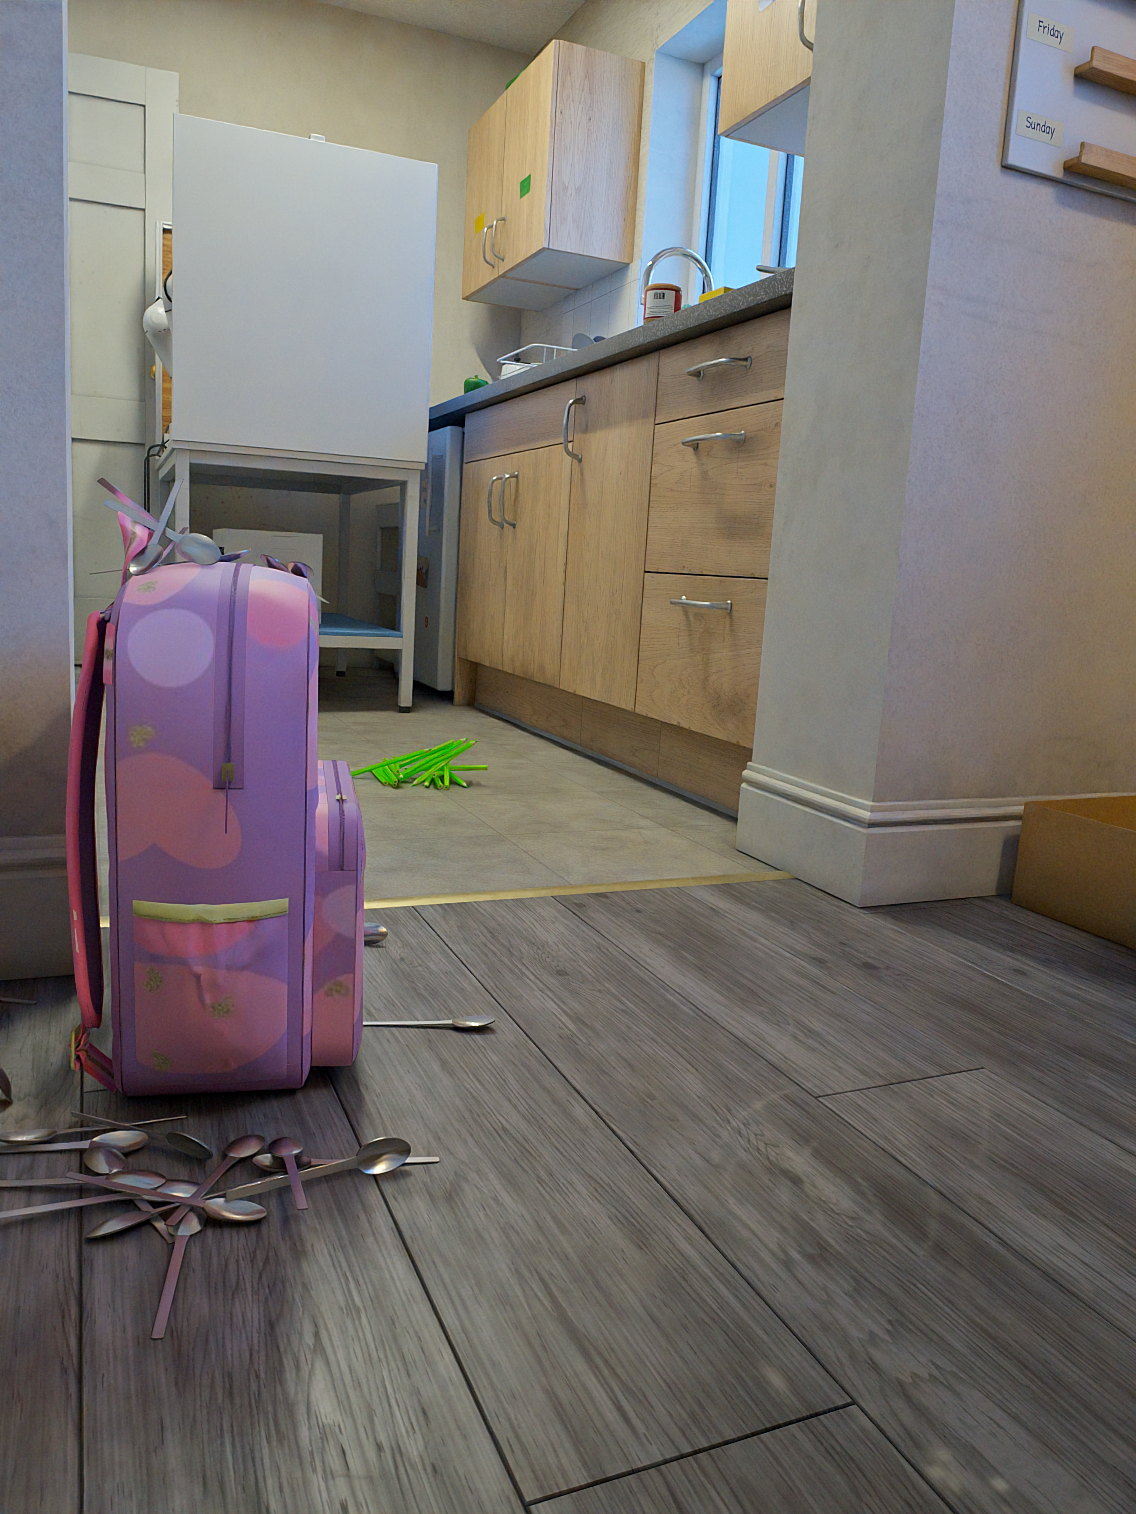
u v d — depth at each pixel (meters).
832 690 1.566
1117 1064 1.035
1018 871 1.544
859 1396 0.590
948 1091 0.960
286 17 3.832
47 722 1.064
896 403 1.431
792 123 2.322
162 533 0.895
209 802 0.795
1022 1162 0.846
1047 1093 0.966
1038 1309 0.670
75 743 0.802
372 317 2.874
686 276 3.483
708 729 1.979
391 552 4.334
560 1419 0.562
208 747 0.789
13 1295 0.629
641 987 1.163
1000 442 1.466
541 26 3.960
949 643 1.494
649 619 2.180
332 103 3.944
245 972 0.810
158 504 3.808
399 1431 0.548
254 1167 0.778
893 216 1.428
